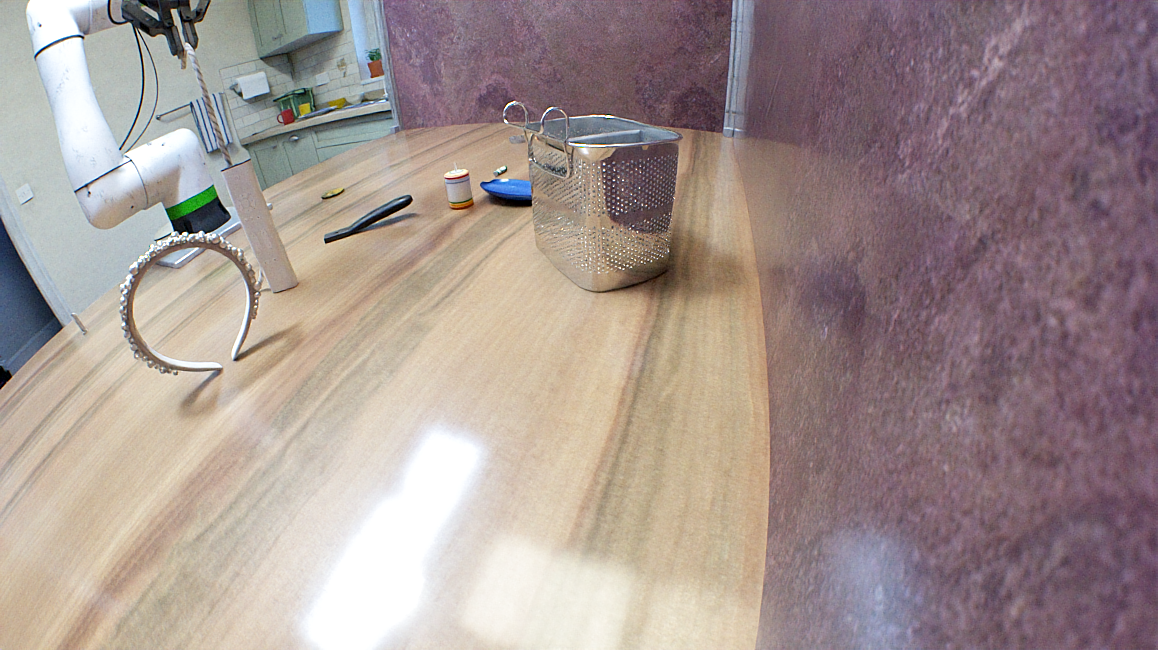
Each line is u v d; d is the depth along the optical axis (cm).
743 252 45.1
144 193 50.4
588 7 94.3
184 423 27.4
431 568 19.4
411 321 37.2
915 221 9.8
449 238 51.4
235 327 39.0
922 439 8.2
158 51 123.5
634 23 93.8
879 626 7.1
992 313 5.9
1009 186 5.1
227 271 52.3
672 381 29.5
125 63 107.6
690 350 32.0
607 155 30.1
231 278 49.9
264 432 26.9
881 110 11.9
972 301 6.8
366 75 219.1
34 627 9.2
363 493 23.0
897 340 10.6
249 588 17.3
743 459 23.7
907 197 10.3
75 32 23.5
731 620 16.2
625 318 35.8
